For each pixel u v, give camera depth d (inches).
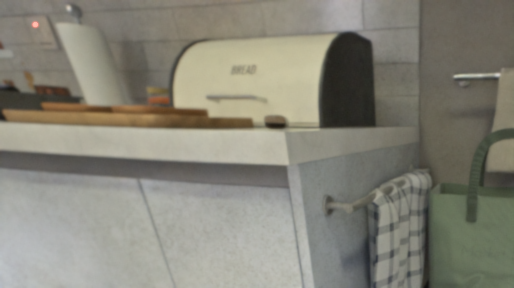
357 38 29.91
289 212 19.98
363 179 26.52
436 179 40.23
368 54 32.12
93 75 40.72
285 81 27.04
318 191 20.82
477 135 37.07
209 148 18.81
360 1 34.80
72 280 28.43
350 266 26.26
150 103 40.66
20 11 46.28
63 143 21.57
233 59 28.78
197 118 21.72
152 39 42.70
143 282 26.15
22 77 50.57
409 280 34.03
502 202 30.84
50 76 49.16
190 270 24.22
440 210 32.54
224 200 20.93
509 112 32.55
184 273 24.51
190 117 21.29
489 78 32.41
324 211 21.55
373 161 27.86
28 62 49.22
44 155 26.07
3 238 28.52
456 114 36.81
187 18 40.44
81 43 39.47
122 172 24.68
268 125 22.14
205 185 20.87
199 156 19.21
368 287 30.15
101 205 24.00
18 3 45.88
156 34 42.30
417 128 37.73
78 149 21.44
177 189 21.59
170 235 23.37
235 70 28.33
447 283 35.66
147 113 22.07
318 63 26.44
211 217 21.75
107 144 20.66
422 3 33.67
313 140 19.65
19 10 46.26
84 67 40.27
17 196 25.95
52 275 28.87
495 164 34.67
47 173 24.14
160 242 24.06
